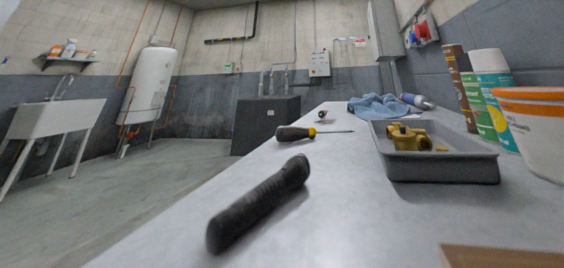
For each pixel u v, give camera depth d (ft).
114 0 10.615
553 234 0.581
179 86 13.387
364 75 11.127
